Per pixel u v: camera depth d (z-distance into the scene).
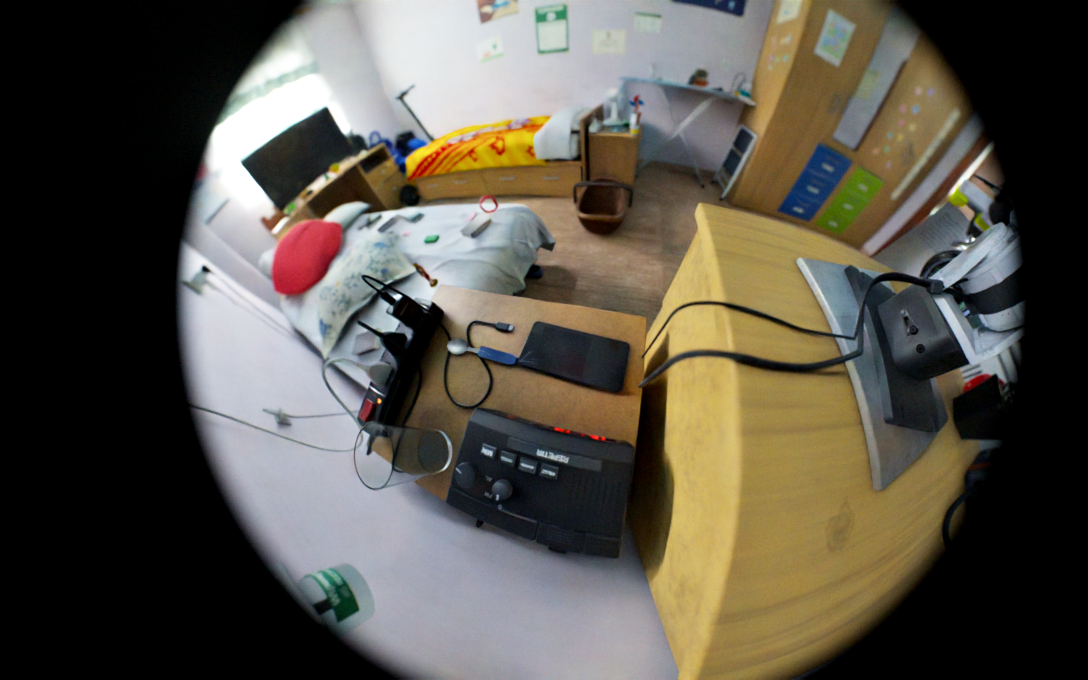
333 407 0.271
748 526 0.067
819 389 0.103
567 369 0.265
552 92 1.436
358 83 0.830
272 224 0.553
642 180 1.769
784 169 1.157
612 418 0.240
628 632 0.065
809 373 0.110
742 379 0.113
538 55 1.139
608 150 1.206
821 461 0.078
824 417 0.092
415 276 0.577
